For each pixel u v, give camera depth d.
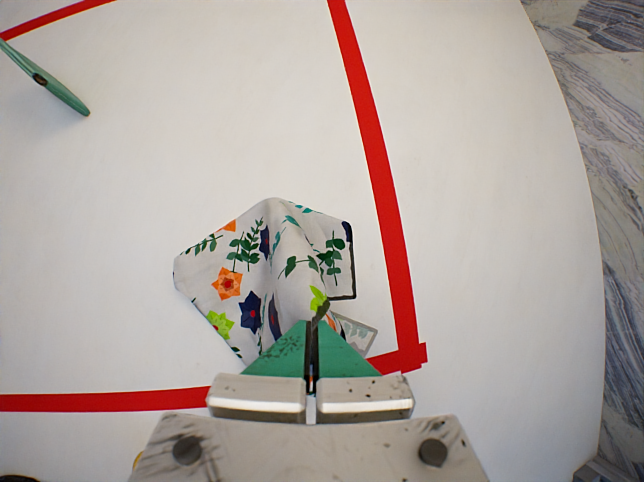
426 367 0.301
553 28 0.332
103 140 0.266
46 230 0.250
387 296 0.299
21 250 0.243
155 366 0.262
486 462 0.306
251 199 0.286
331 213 0.296
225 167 0.284
